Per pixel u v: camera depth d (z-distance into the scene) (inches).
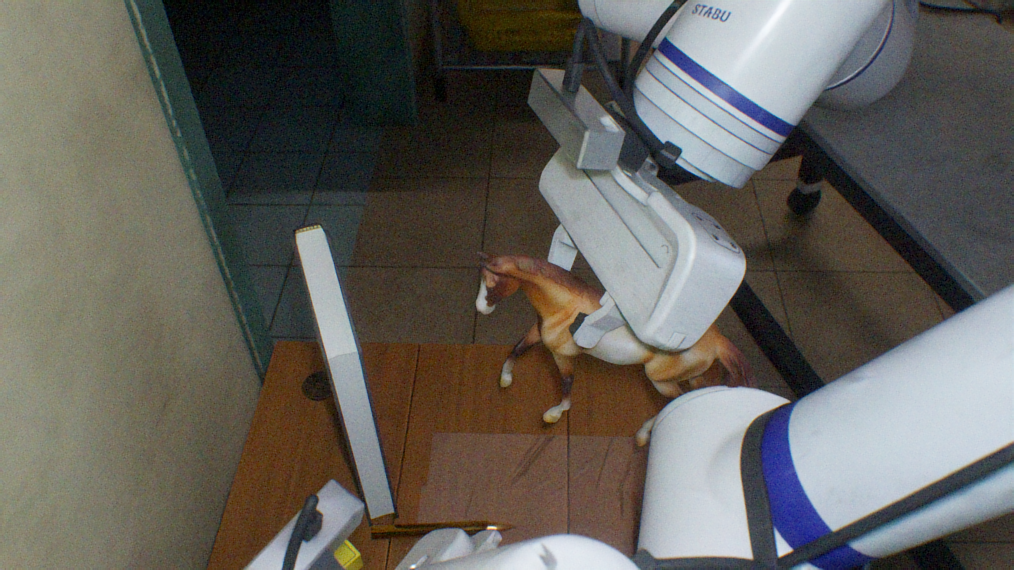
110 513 26.35
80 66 24.34
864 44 20.32
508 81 89.60
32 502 22.27
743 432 18.08
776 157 67.00
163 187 29.82
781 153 66.87
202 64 94.20
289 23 100.17
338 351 23.62
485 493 30.16
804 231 71.69
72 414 24.18
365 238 72.77
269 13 102.13
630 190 21.62
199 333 33.10
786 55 19.10
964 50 47.58
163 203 29.84
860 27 19.26
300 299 67.87
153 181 29.05
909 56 24.82
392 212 75.09
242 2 104.42
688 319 20.19
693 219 20.37
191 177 31.74
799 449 16.05
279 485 30.68
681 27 20.33
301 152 81.85
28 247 22.02
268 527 29.50
